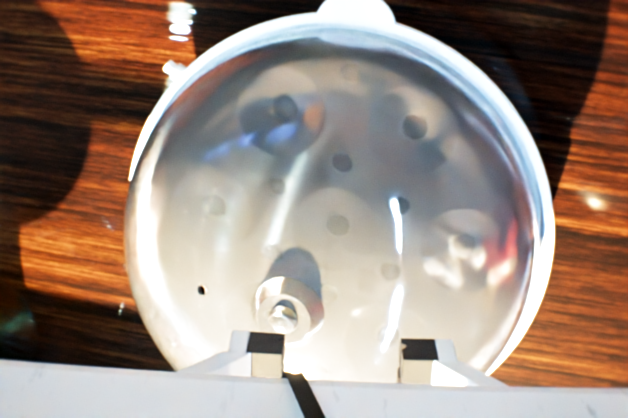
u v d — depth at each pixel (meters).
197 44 0.457
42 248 0.506
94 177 0.488
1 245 0.511
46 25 0.469
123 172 0.484
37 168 0.493
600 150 0.435
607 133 0.432
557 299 0.460
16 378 0.237
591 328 0.460
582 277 0.454
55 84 0.477
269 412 0.228
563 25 0.422
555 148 0.439
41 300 0.515
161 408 0.227
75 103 0.478
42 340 0.523
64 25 0.467
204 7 0.452
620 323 0.457
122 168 0.483
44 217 0.500
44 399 0.228
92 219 0.495
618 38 0.419
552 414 0.230
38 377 0.238
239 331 0.291
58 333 0.519
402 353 0.282
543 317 0.464
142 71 0.467
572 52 0.425
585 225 0.446
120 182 0.486
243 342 0.284
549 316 0.463
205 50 0.458
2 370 0.240
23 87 0.481
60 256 0.505
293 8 0.444
